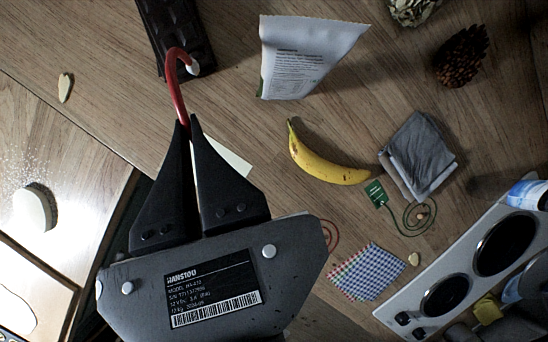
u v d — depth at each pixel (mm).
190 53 206
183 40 196
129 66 243
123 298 74
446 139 282
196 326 65
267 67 147
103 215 344
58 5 203
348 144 293
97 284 80
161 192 96
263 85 189
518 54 224
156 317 69
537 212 329
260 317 64
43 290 412
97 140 287
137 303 72
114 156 299
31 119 265
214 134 288
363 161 304
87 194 326
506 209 327
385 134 284
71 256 385
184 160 110
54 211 339
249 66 248
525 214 326
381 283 414
